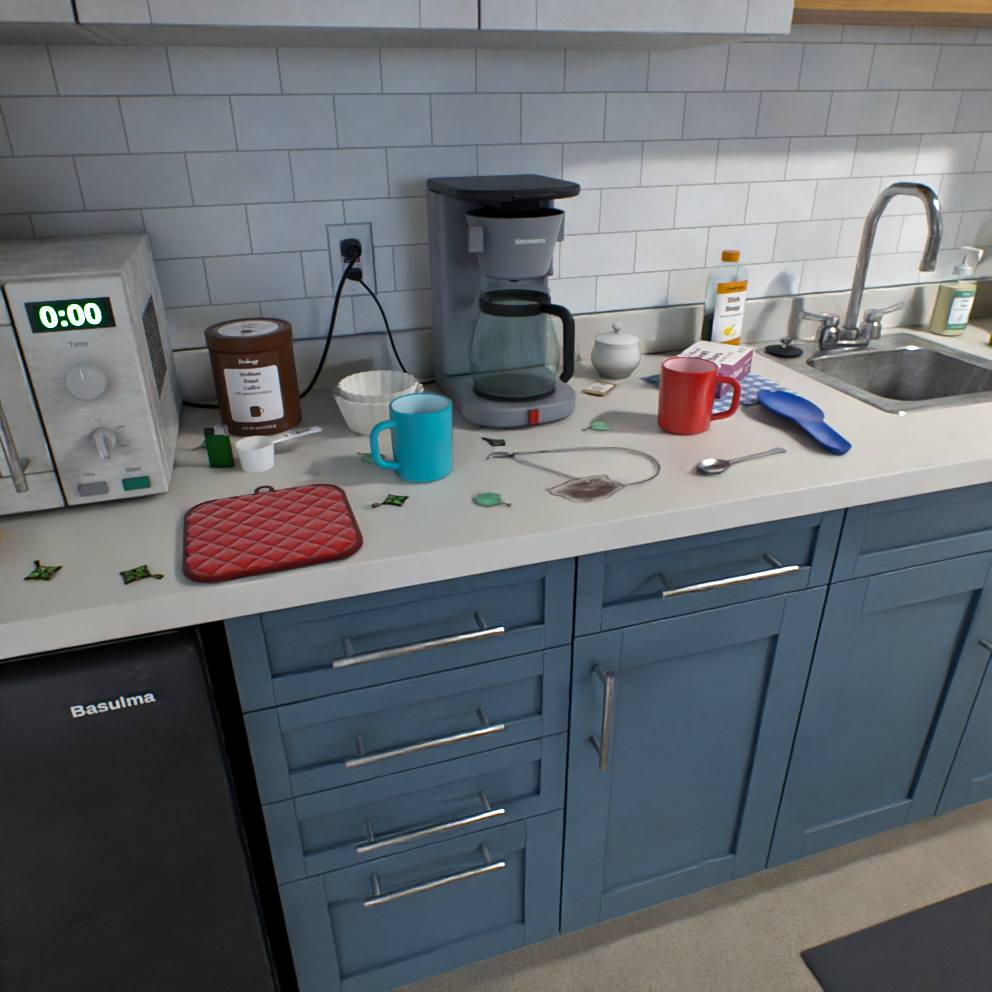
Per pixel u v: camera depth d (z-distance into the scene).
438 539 0.864
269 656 0.878
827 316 1.469
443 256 1.178
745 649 1.118
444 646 0.883
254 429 1.131
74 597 0.768
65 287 0.815
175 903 0.934
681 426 1.119
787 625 1.112
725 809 1.274
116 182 1.128
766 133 1.399
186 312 1.233
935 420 1.170
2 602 0.762
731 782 1.247
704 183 1.404
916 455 1.055
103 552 0.846
